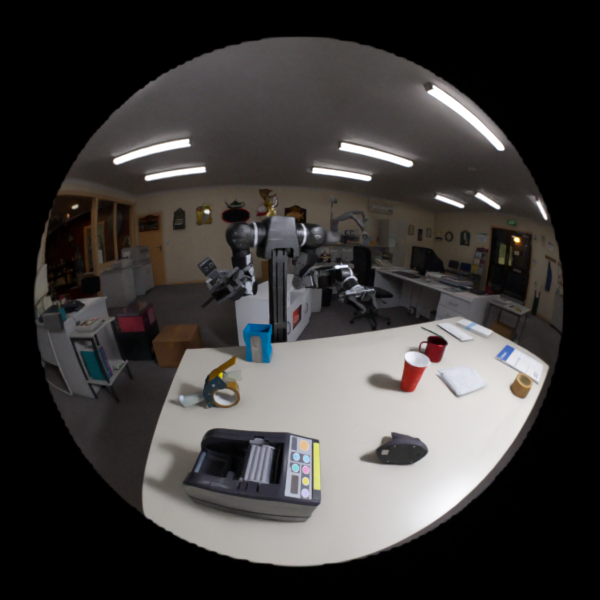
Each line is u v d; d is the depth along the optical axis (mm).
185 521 167
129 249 3769
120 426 933
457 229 5735
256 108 1549
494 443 267
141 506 399
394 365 678
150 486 217
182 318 2916
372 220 6089
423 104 1097
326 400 530
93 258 2762
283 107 1563
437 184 3482
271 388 575
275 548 151
